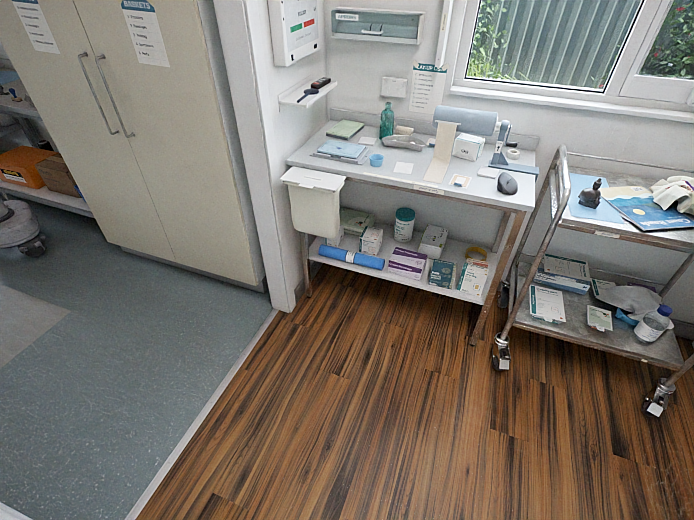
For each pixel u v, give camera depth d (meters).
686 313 1.901
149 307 2.129
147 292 2.217
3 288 2.239
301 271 2.126
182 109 1.508
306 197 1.546
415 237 2.129
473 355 1.892
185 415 1.653
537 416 1.654
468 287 1.777
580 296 1.793
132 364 1.847
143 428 1.609
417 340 1.961
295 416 1.651
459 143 1.579
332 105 1.903
